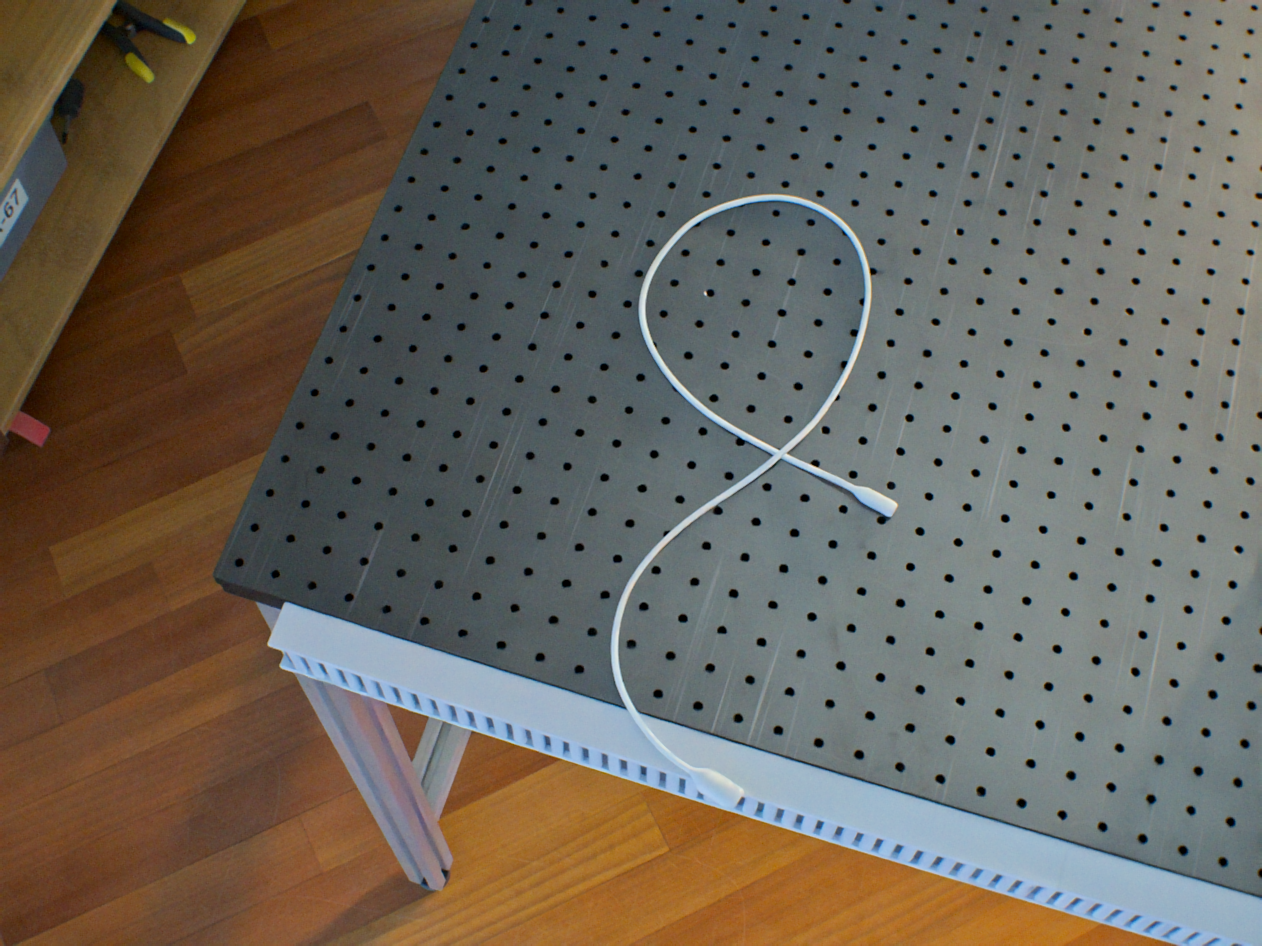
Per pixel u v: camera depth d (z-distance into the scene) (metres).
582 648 1.042
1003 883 1.006
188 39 2.218
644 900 1.884
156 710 1.979
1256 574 1.062
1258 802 0.998
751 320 1.142
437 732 1.740
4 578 2.050
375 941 1.864
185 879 1.892
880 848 1.023
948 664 1.037
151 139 2.168
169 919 1.872
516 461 1.097
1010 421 1.109
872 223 1.175
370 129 2.338
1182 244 1.169
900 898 1.883
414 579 1.062
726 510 1.082
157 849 1.907
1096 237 1.171
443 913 1.877
